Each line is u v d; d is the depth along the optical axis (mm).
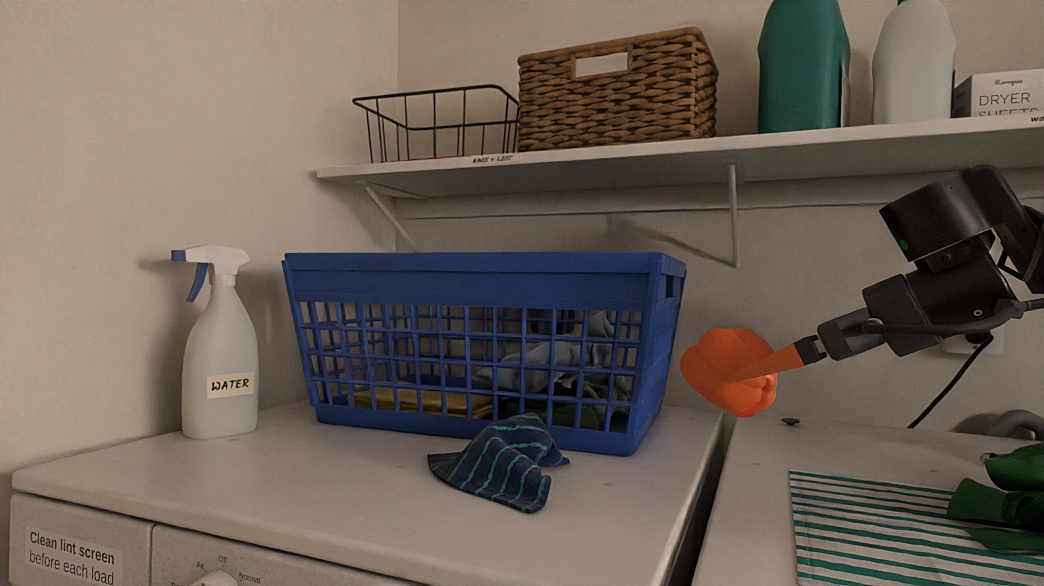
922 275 462
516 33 1289
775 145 819
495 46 1308
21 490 659
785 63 897
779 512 571
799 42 887
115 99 811
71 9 761
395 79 1399
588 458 735
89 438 789
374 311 1342
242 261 847
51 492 637
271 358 1069
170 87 883
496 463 610
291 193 1105
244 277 1011
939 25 829
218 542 547
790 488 640
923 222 450
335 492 604
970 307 439
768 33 914
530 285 753
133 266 837
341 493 602
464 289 784
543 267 741
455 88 1051
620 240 1205
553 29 1256
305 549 508
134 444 771
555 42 1255
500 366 781
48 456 746
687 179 1079
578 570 448
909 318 457
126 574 591
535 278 751
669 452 768
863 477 682
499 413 953
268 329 1061
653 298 700
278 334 1083
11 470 711
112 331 813
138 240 843
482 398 959
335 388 1227
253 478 644
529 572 443
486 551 477
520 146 1019
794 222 1083
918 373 1013
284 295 1094
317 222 1169
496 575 442
